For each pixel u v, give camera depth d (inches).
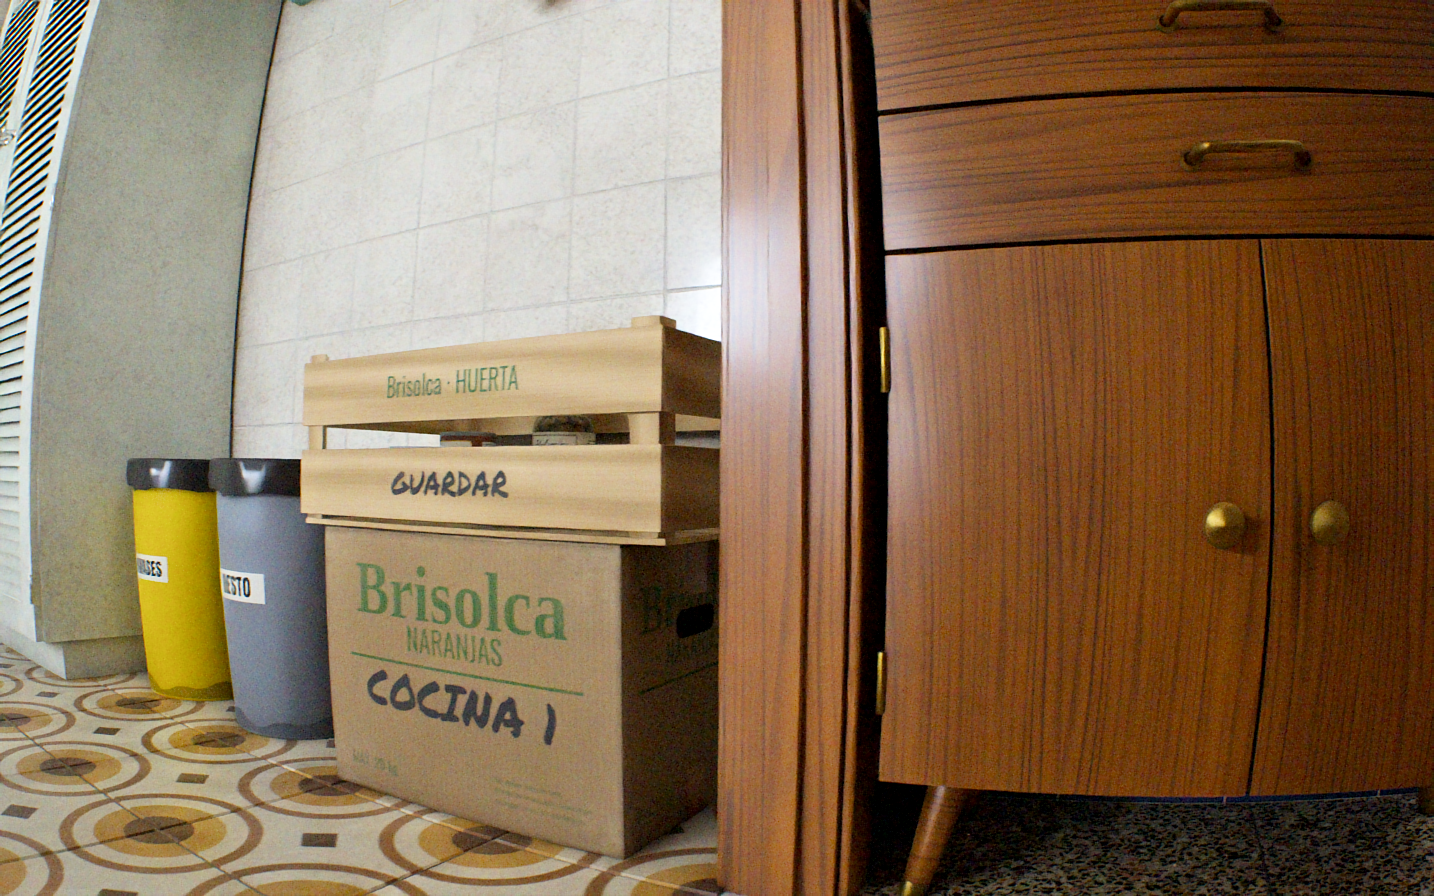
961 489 26.53
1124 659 24.04
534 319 50.01
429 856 30.87
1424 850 22.86
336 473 39.15
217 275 61.24
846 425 28.01
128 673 53.36
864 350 28.37
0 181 54.99
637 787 32.84
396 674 36.86
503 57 52.27
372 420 38.09
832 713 27.73
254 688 43.82
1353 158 20.96
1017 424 25.84
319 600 44.84
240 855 28.20
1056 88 25.38
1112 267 24.62
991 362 26.25
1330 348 21.48
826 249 28.42
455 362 35.86
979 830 33.82
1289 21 21.70
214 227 60.68
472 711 34.90
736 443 29.57
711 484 34.47
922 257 27.29
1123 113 24.42
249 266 63.13
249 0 60.99
